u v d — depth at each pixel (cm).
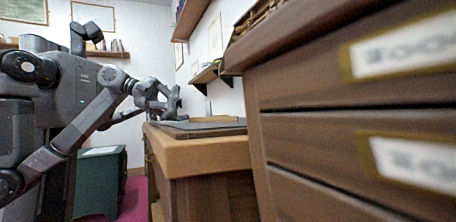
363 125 9.9
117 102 60.2
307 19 11.2
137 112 128.9
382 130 9.4
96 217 162.4
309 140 12.4
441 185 8.2
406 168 8.8
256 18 89.1
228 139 23.9
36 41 77.3
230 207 25.6
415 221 9.4
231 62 19.3
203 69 133.8
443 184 8.1
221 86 130.1
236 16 110.0
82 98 70.7
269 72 15.5
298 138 13.2
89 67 75.6
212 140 23.6
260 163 17.7
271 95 15.4
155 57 290.5
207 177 23.9
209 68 112.0
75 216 150.2
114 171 158.9
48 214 76.0
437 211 8.5
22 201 68.8
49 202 76.2
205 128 29.0
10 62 51.9
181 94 252.2
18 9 254.4
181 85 250.7
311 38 12.7
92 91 75.6
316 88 11.8
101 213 153.5
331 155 11.3
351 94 10.3
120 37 281.2
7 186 49.6
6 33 248.4
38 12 259.0
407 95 8.7
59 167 80.0
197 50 179.9
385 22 9.3
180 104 251.8
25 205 69.3
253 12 90.7
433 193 8.4
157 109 52.7
